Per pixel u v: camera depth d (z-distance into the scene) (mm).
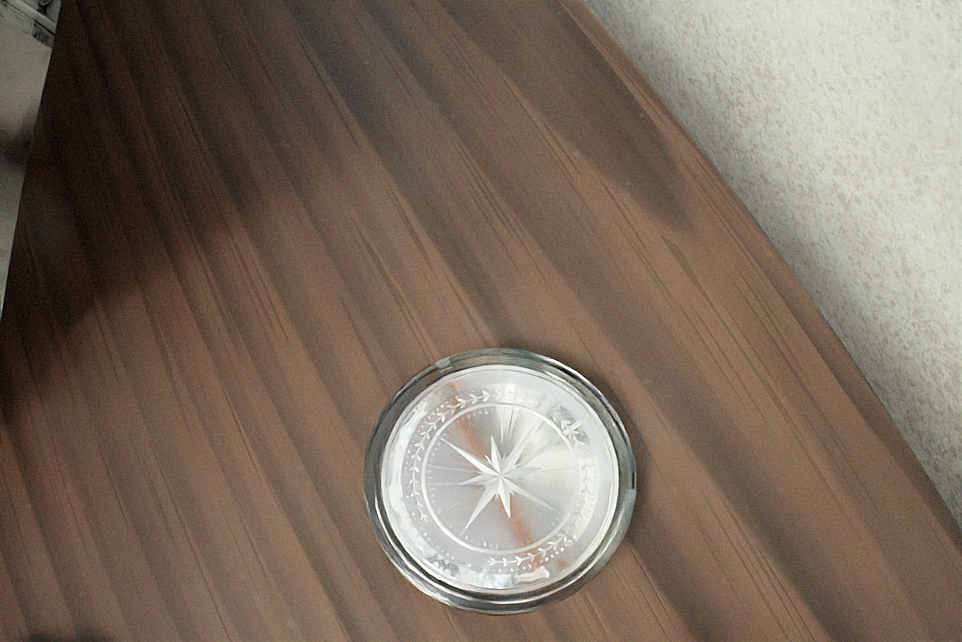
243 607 142
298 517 149
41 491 149
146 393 157
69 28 197
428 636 141
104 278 167
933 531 149
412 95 188
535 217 175
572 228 175
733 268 172
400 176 179
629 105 189
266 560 145
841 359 164
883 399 428
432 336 164
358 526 148
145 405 156
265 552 146
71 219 173
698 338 165
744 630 142
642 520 150
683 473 154
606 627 142
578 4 202
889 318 398
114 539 146
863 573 146
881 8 316
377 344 163
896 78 327
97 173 178
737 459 155
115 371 159
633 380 161
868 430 158
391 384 160
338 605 143
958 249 334
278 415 157
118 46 194
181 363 160
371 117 185
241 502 149
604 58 194
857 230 395
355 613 142
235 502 149
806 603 144
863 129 360
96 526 146
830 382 162
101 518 147
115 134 183
